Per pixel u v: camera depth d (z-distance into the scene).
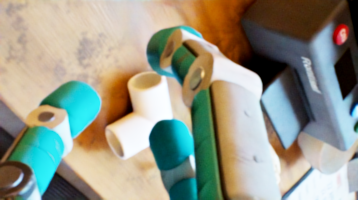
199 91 0.126
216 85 0.122
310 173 0.674
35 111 0.176
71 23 0.334
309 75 0.420
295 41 0.391
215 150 0.108
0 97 0.322
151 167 0.449
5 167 0.149
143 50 0.386
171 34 0.168
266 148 0.113
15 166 0.150
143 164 0.440
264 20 0.417
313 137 0.575
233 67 0.129
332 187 0.743
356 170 0.759
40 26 0.319
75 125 0.180
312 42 0.379
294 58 0.416
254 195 0.099
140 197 0.456
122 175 0.428
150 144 0.208
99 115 0.383
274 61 0.451
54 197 1.525
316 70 0.406
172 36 0.165
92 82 0.366
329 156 0.639
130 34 0.371
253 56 0.486
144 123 0.382
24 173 0.148
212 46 0.153
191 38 0.154
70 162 0.382
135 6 0.364
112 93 0.383
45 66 0.333
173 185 0.195
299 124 0.488
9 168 0.149
